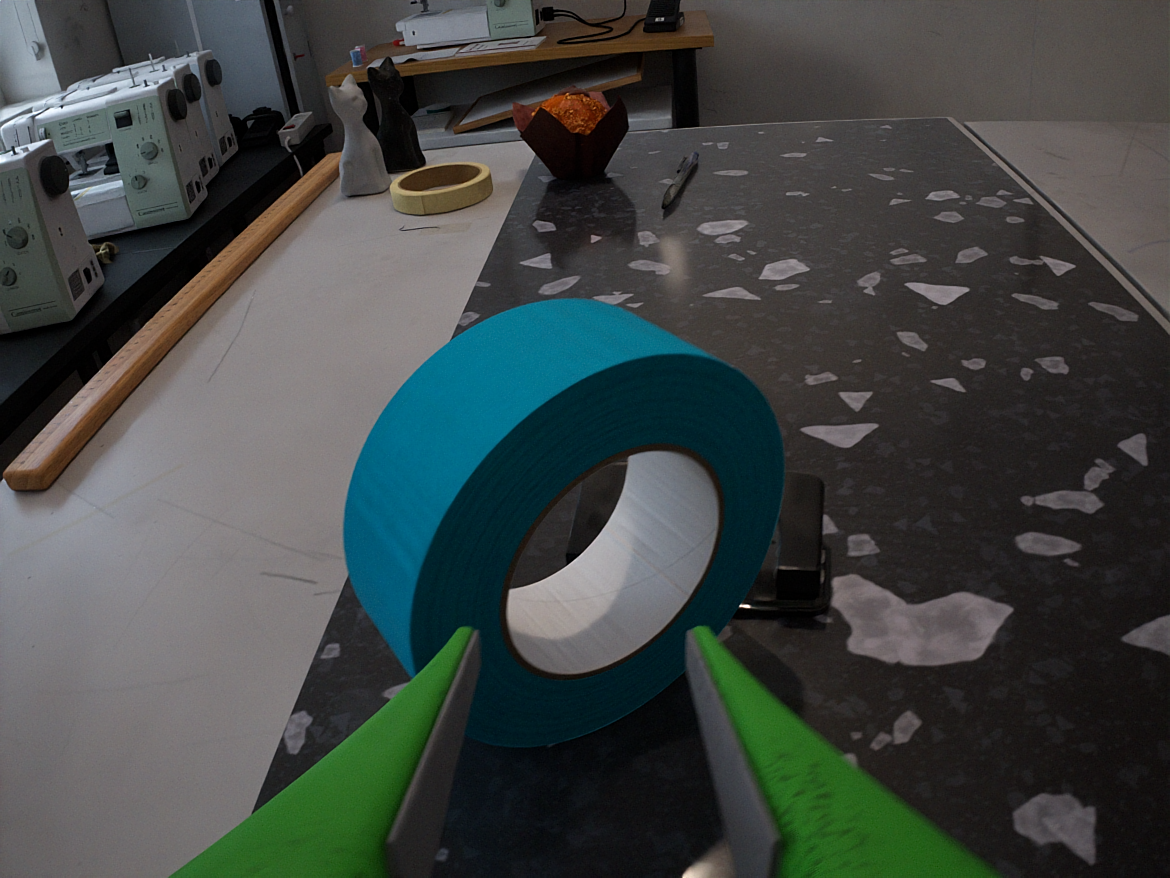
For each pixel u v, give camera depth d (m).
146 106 1.602
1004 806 0.236
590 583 0.298
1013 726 0.259
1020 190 0.658
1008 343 0.459
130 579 0.372
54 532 0.408
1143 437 0.375
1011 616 0.298
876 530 0.347
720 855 0.238
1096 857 0.215
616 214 0.688
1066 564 0.316
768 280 0.556
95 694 0.313
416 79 2.570
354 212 0.777
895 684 0.281
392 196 0.760
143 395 0.522
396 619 0.220
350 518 0.240
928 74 2.419
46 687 0.318
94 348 1.377
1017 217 0.610
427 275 0.628
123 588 0.367
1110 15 2.227
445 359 0.235
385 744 0.115
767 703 0.130
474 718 0.241
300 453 0.446
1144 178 0.670
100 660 0.329
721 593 0.285
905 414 0.414
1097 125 0.809
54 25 1.994
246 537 0.390
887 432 0.403
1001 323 0.479
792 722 0.122
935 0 2.294
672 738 0.275
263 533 0.392
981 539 0.334
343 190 0.808
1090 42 2.282
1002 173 0.695
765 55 2.442
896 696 0.277
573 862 0.241
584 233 0.660
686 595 0.277
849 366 0.456
